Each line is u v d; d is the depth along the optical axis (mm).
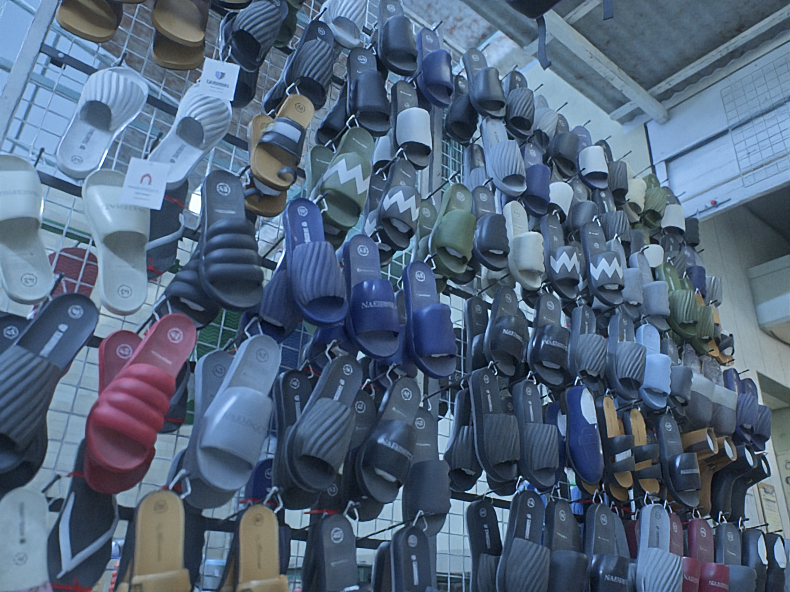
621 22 3007
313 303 1247
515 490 1709
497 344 1734
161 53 1478
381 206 1531
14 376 912
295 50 1765
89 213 1173
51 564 1037
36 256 1141
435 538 1563
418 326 1422
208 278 1137
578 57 3193
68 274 1273
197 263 1204
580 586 1538
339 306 1267
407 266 1503
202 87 1302
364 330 1311
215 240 1141
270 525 1079
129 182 1142
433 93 1966
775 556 2091
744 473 2200
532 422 1704
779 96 2924
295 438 1154
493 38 4877
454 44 2396
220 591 1085
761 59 3069
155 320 1282
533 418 1711
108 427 995
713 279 2717
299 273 1220
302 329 1537
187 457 1130
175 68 1484
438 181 2043
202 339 1426
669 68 3250
